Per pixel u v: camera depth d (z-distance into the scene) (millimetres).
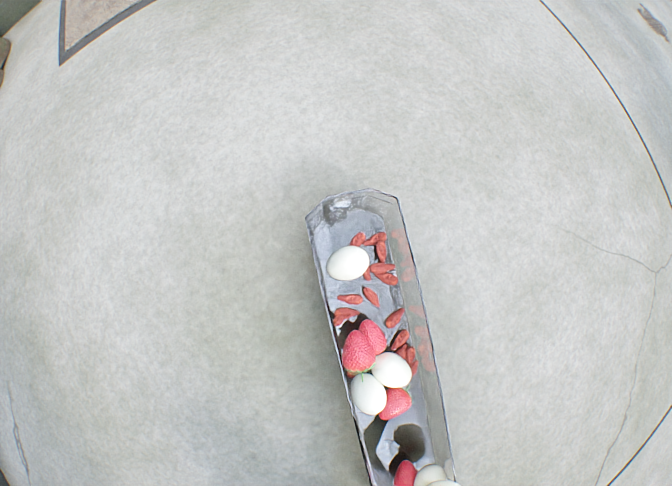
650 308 392
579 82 456
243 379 359
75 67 422
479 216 401
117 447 329
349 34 439
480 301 384
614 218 413
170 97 412
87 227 378
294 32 437
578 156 426
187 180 393
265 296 375
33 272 362
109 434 332
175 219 385
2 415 311
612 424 357
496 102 431
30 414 321
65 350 347
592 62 478
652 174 436
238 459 340
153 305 367
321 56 430
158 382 351
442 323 378
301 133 408
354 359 302
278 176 398
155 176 393
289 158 402
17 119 402
